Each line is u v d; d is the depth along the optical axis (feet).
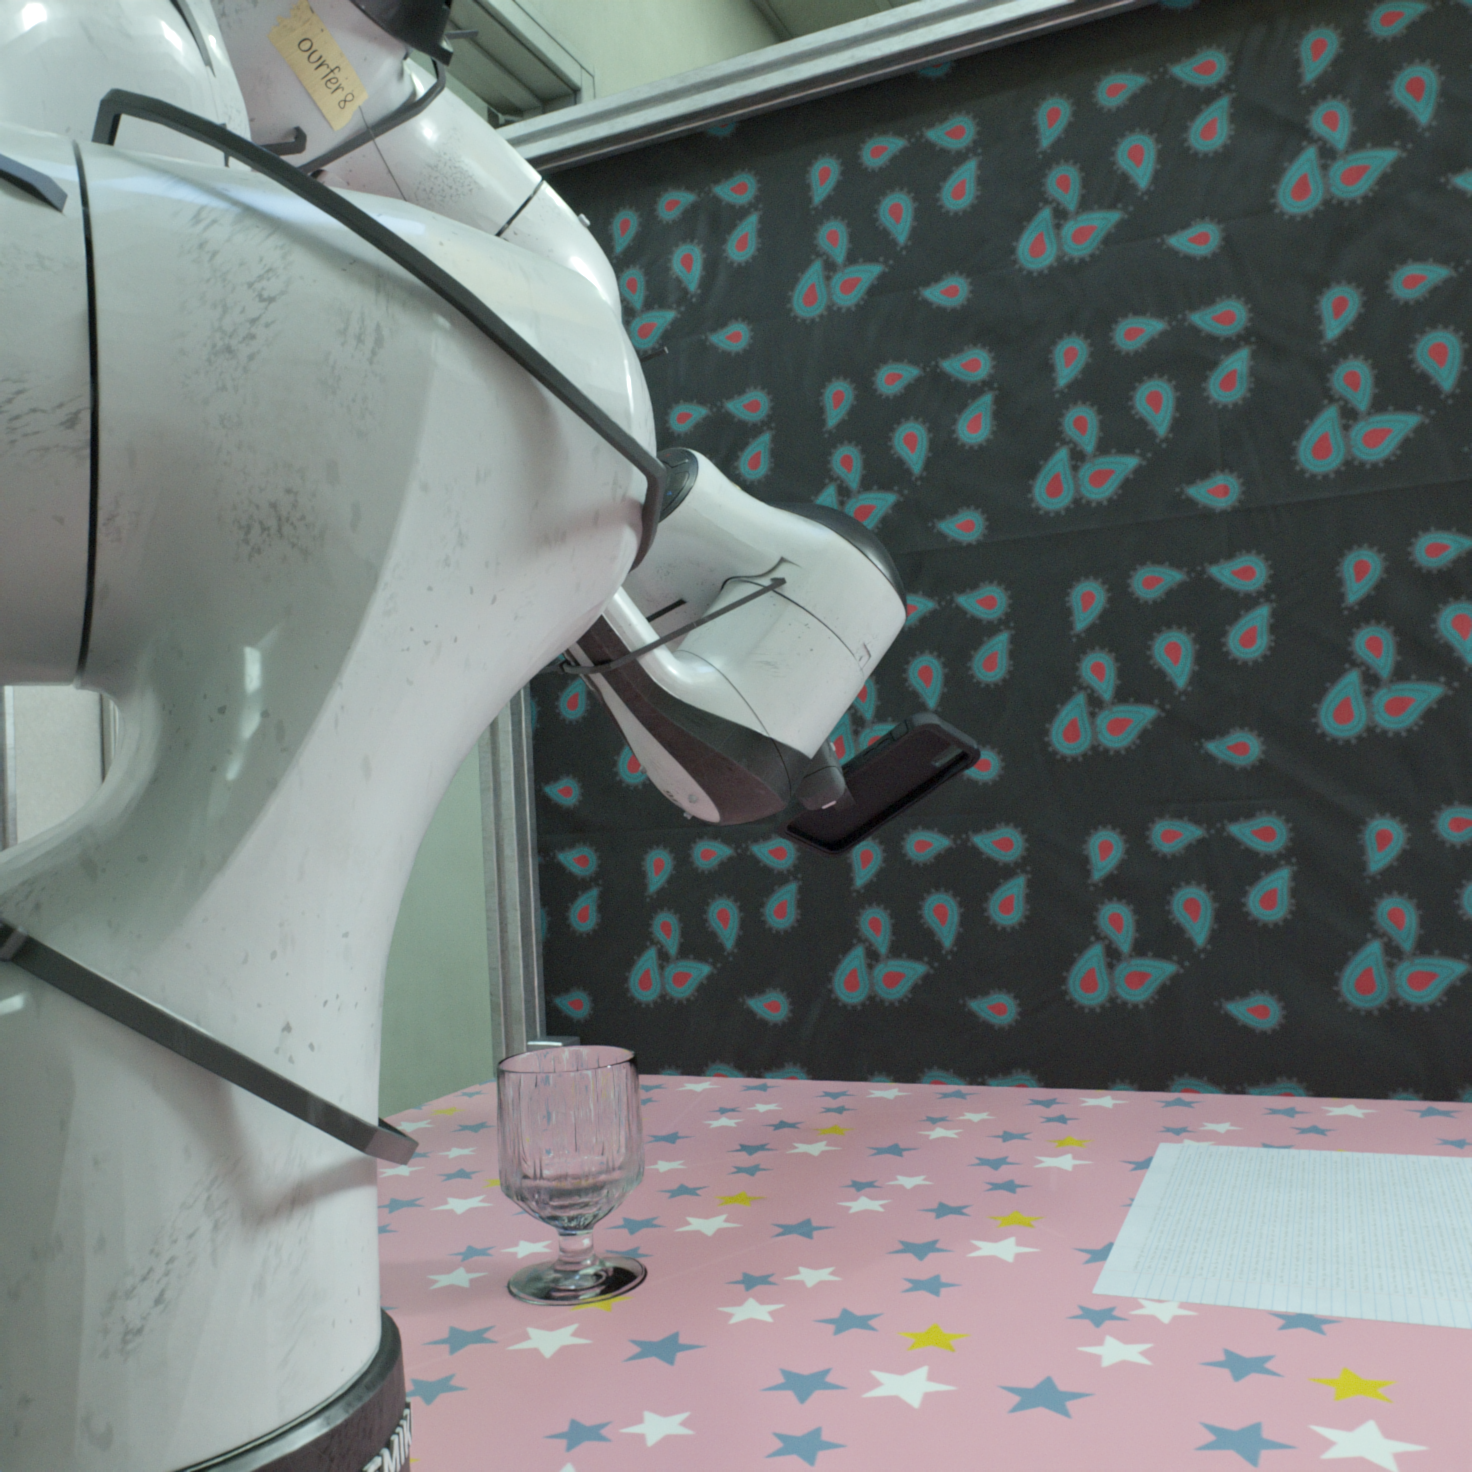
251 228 0.825
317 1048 0.822
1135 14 3.714
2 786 2.636
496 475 0.884
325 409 0.817
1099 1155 3.033
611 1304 2.288
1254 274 3.569
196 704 0.800
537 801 4.433
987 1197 2.768
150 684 0.839
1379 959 3.404
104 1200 0.723
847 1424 1.802
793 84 4.002
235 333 0.793
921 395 3.934
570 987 4.363
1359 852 3.429
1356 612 3.447
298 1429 0.781
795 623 2.306
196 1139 0.752
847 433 4.025
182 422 0.777
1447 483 3.370
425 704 0.870
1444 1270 2.226
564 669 2.320
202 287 0.789
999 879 3.803
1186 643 3.614
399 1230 2.770
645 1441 1.786
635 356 1.002
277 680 0.799
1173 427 3.643
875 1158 3.114
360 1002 0.869
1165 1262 2.335
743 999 4.114
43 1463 0.703
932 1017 3.871
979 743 3.837
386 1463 0.839
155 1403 0.729
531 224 1.996
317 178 1.839
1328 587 3.475
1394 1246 2.350
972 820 3.839
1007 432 3.828
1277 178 3.552
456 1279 2.456
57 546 0.775
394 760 0.856
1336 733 3.458
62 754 3.582
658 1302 2.285
